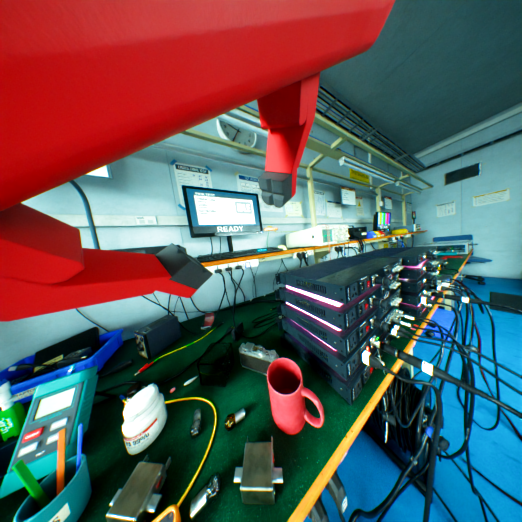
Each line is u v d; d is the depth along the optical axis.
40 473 0.215
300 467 0.204
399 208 2.491
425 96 1.566
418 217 2.793
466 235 2.222
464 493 0.455
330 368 0.317
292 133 0.055
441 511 0.431
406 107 1.677
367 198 1.847
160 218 0.682
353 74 1.272
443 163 2.417
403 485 0.482
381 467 0.525
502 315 1.279
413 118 1.854
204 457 0.223
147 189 0.668
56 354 0.464
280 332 0.527
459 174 2.286
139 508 0.172
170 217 0.703
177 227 0.734
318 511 0.184
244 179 0.927
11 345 0.483
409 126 1.988
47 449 0.228
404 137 2.209
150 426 0.248
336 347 0.281
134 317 0.650
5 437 0.240
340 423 0.247
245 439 0.241
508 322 1.184
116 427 0.281
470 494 0.452
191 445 0.241
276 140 0.060
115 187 0.611
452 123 2.029
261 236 1.003
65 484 0.197
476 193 2.181
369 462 0.540
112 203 0.607
